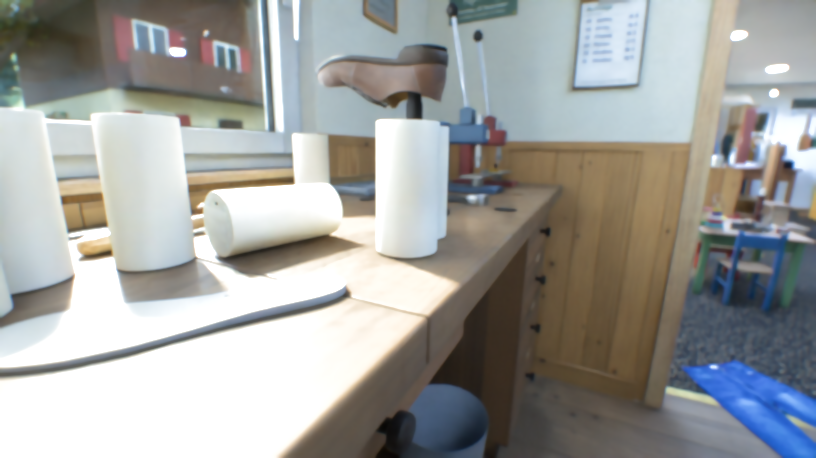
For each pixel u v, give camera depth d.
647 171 1.281
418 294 0.303
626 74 1.237
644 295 1.361
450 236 0.512
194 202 0.683
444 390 1.093
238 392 0.176
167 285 0.313
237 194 0.387
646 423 1.321
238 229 0.371
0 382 0.176
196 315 0.247
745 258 3.491
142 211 0.335
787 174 4.330
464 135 1.052
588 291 1.457
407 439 0.293
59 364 0.190
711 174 4.440
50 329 0.222
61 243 0.314
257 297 0.279
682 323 2.120
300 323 0.249
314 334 0.235
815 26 3.541
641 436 1.259
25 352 0.195
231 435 0.149
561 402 1.439
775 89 6.413
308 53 0.986
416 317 0.261
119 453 0.138
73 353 0.196
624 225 1.350
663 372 1.368
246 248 0.393
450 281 0.334
